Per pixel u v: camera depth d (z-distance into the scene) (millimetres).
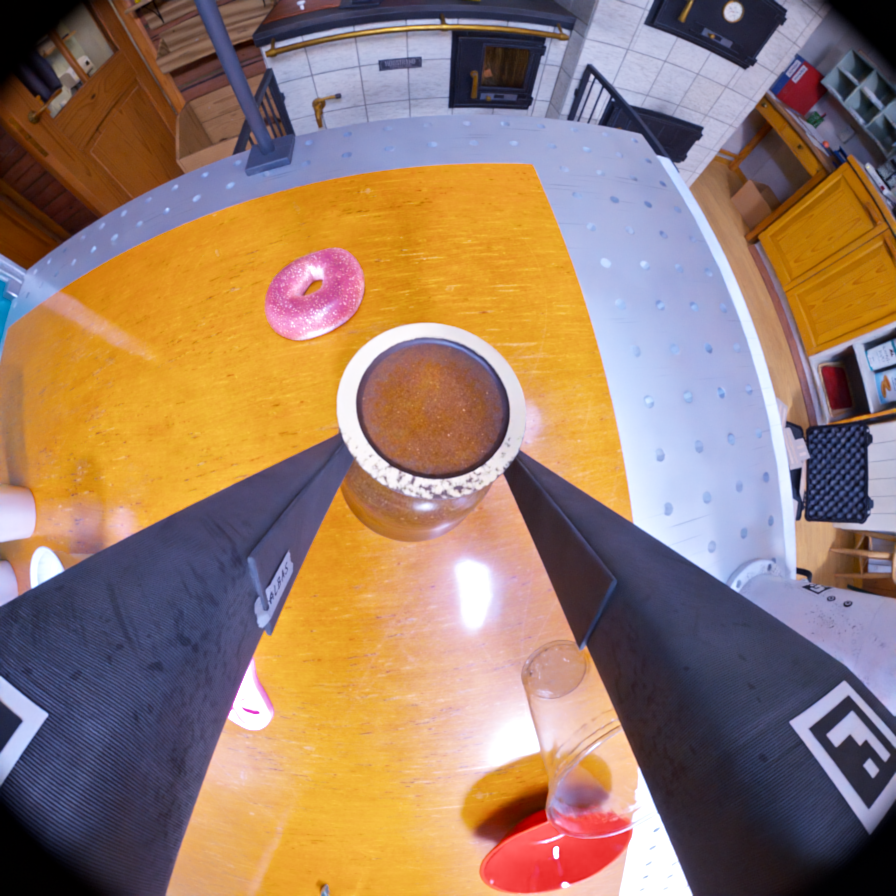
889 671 74
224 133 1064
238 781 204
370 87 706
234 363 262
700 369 287
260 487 68
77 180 475
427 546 252
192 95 800
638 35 460
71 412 244
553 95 785
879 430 879
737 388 288
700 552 263
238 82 182
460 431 118
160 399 254
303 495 71
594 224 304
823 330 1057
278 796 205
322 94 689
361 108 781
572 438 269
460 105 812
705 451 276
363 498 146
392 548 250
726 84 539
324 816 205
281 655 231
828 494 969
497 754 228
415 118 318
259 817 196
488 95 777
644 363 283
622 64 576
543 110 861
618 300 294
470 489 110
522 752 229
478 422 120
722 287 306
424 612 244
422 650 240
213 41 127
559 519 79
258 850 184
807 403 1273
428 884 191
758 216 1337
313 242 282
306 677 230
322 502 88
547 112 869
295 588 241
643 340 287
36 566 153
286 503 65
